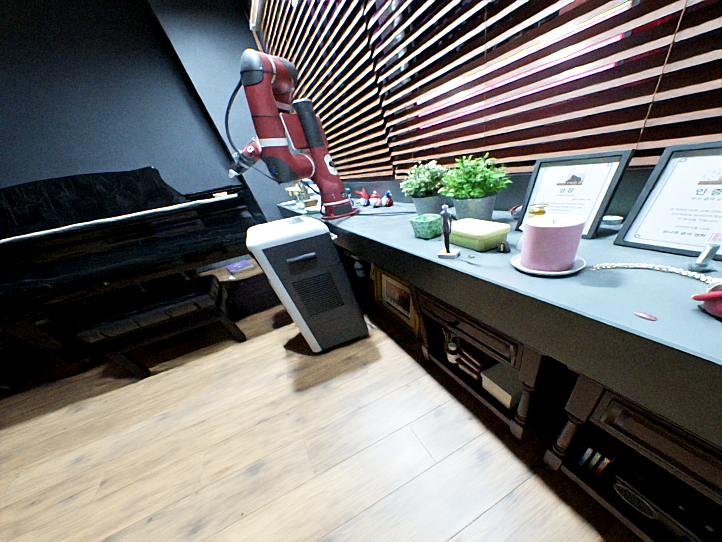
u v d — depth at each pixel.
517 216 0.690
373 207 1.314
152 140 2.248
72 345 1.436
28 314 1.275
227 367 1.280
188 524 0.695
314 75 1.379
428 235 0.680
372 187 1.514
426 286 0.642
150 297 1.345
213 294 1.307
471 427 0.801
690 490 0.456
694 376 0.250
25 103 1.873
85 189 1.182
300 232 0.897
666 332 0.267
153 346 1.594
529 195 0.583
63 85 1.908
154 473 0.843
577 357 0.357
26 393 1.374
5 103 1.837
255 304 1.895
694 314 0.283
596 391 0.396
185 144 2.353
